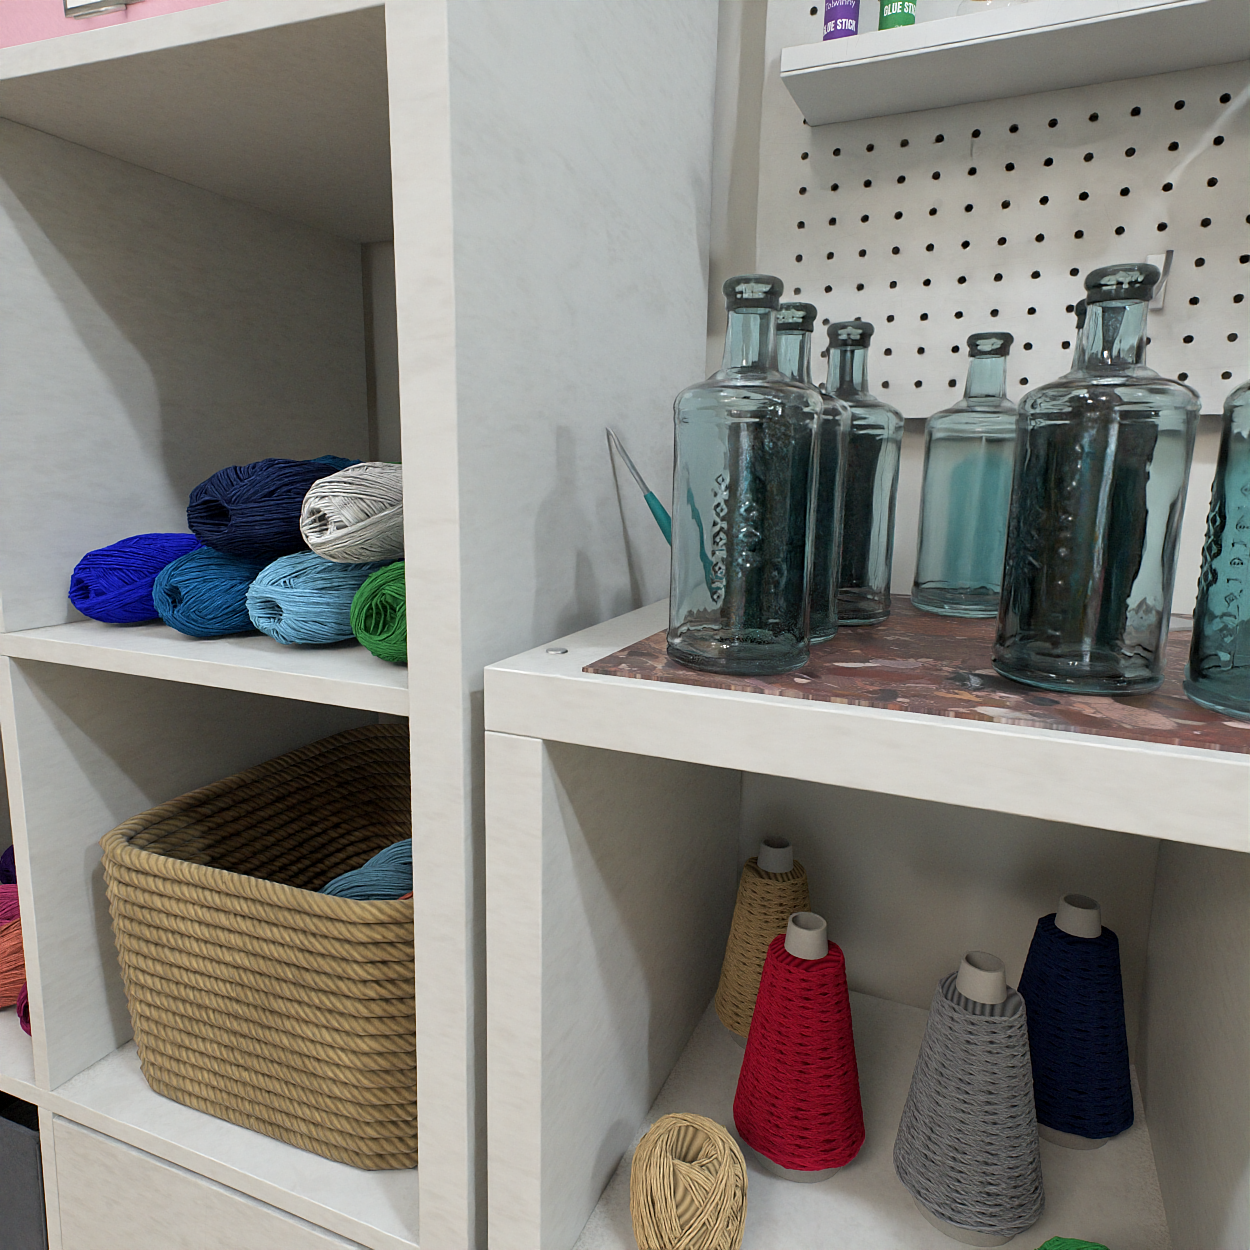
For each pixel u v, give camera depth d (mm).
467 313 449
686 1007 737
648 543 700
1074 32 565
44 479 637
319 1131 616
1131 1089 708
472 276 450
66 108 576
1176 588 690
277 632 564
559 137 518
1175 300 641
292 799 845
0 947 775
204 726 781
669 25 649
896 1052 741
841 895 838
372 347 949
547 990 491
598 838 538
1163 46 584
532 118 490
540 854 470
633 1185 547
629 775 575
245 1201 613
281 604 553
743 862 873
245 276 780
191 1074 654
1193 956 567
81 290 650
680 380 733
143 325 696
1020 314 680
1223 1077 483
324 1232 588
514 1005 493
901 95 657
